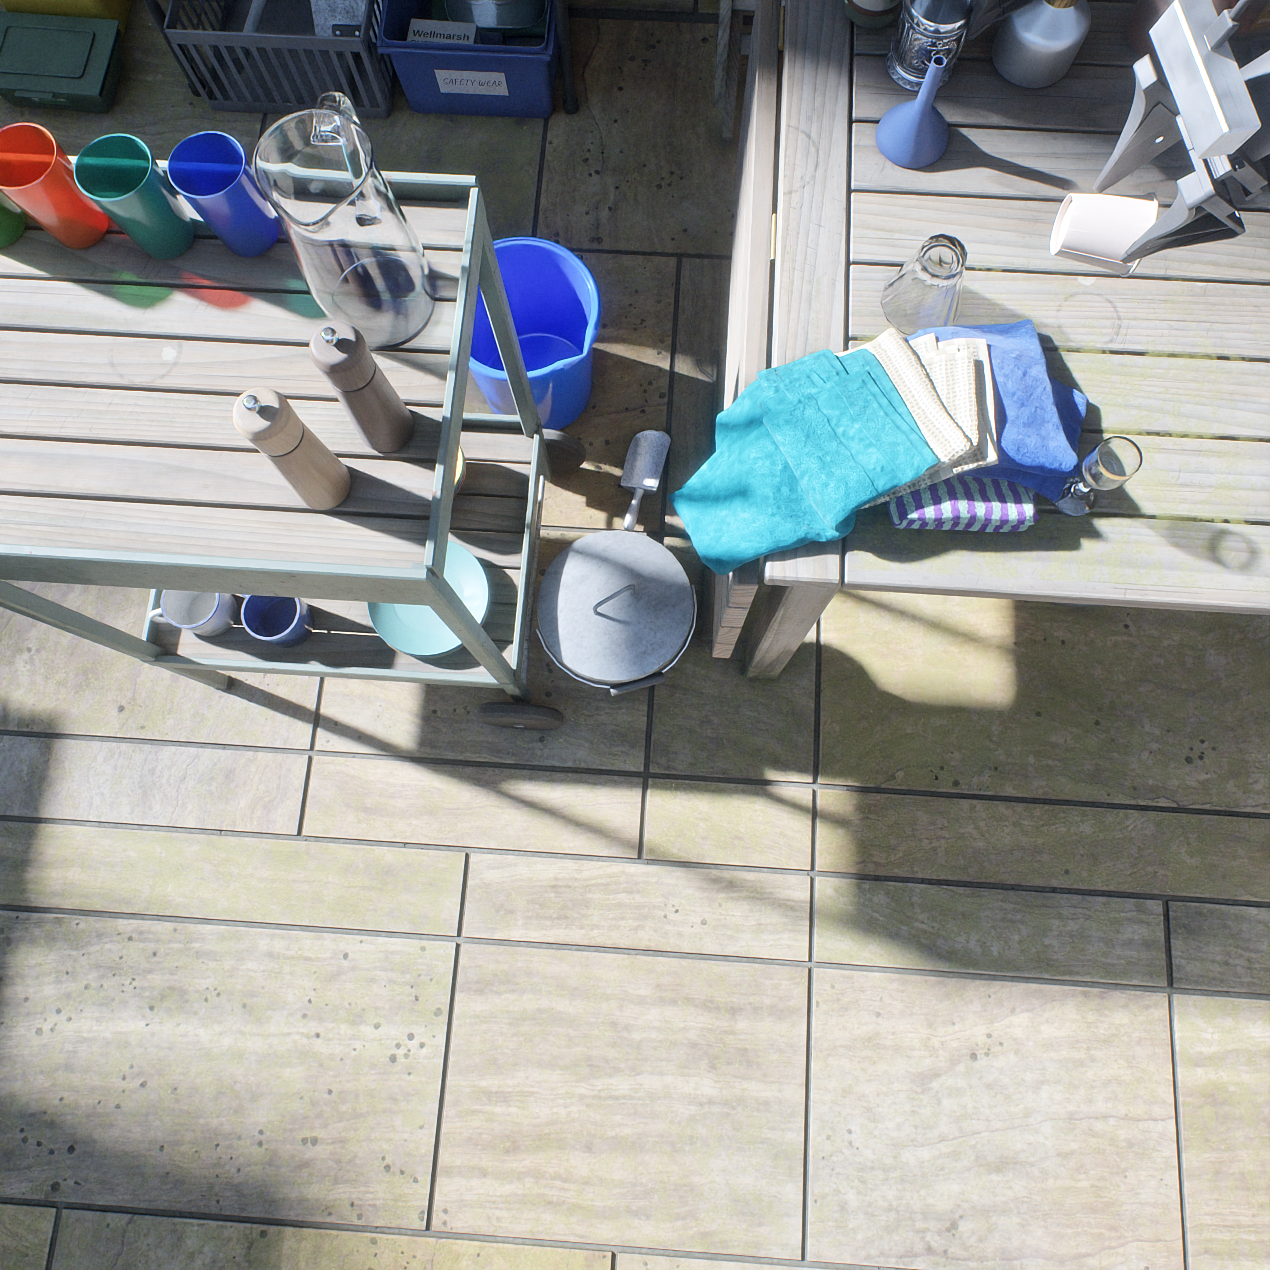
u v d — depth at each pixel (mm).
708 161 1952
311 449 838
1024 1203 1495
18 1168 1525
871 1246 1484
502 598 1489
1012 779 1650
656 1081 1544
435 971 1588
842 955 1584
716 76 1814
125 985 1588
